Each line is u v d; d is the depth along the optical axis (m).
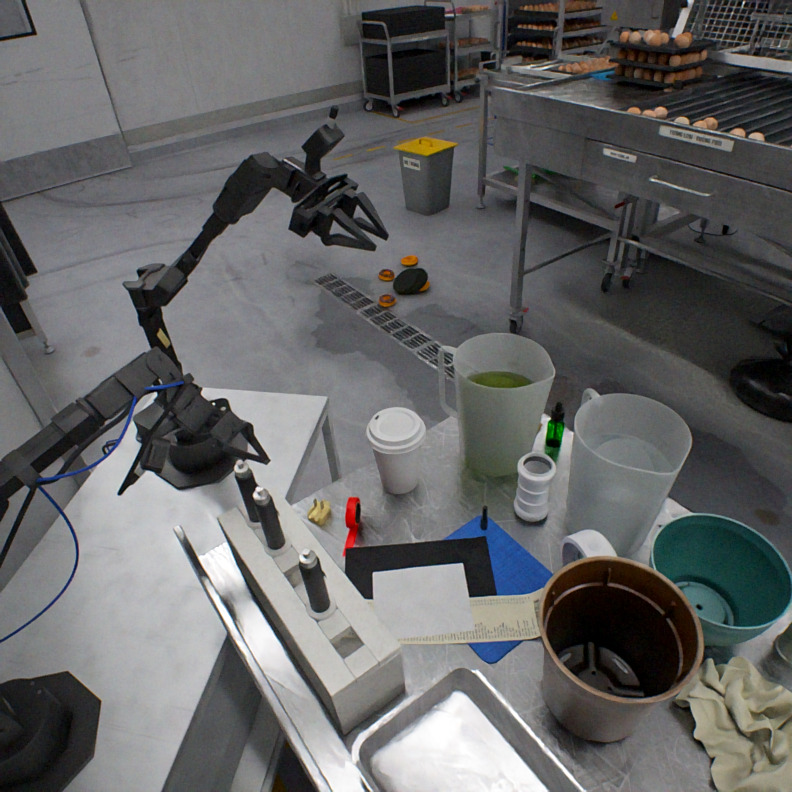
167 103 5.453
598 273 3.282
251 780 1.189
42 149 4.967
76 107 4.966
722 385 2.449
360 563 0.827
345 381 2.620
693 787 0.582
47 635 0.957
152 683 0.886
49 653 0.932
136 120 5.365
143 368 0.732
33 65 4.623
